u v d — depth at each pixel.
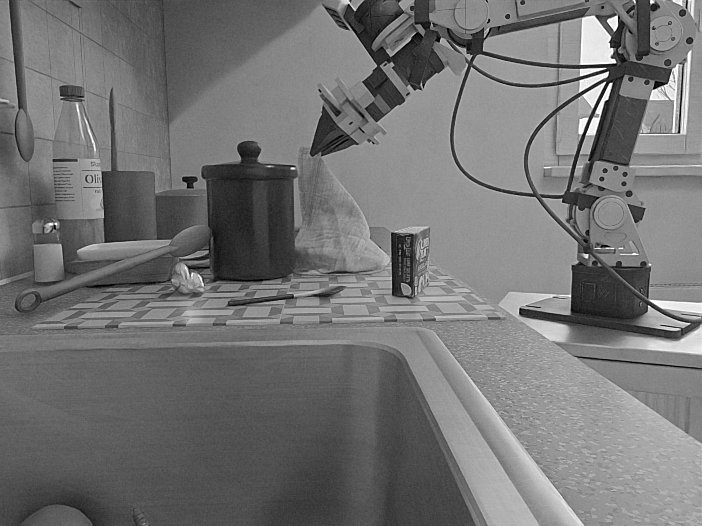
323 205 0.891
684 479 0.264
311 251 0.859
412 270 0.667
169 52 1.696
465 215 1.802
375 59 0.838
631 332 0.758
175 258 0.811
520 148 1.785
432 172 1.780
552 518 0.227
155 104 1.579
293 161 1.754
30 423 0.484
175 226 1.220
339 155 1.759
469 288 0.741
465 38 0.796
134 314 0.598
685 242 1.851
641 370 0.688
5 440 0.484
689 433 0.931
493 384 0.390
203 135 1.730
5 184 0.819
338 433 0.498
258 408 0.494
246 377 0.492
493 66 1.750
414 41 0.813
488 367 0.425
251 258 0.781
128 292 0.720
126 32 1.349
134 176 0.986
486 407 0.339
